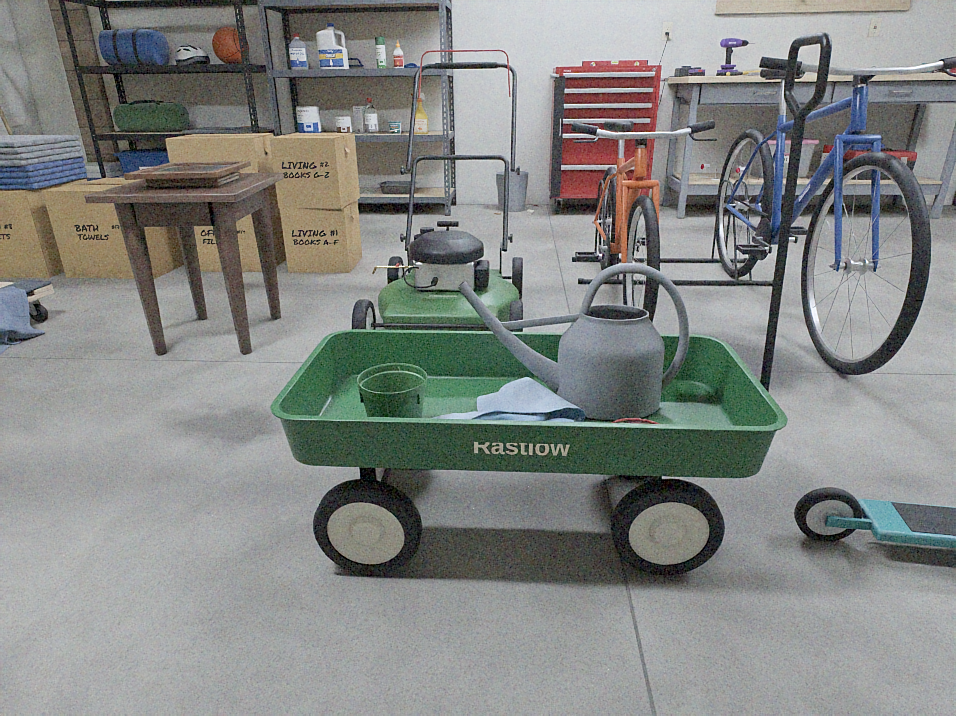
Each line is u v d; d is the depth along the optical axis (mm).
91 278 3068
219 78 4669
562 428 1020
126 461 1544
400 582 1155
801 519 1232
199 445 1610
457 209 4707
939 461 1505
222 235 1974
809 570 1173
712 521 1101
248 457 1555
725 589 1131
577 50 4430
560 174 4265
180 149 2924
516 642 1028
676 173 4612
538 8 4343
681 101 4515
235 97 4715
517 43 4439
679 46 4376
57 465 1531
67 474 1494
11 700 939
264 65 4441
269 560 1213
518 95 4574
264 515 1342
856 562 1191
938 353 2106
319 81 4629
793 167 1016
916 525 1179
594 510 1346
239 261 2040
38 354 2183
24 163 2894
